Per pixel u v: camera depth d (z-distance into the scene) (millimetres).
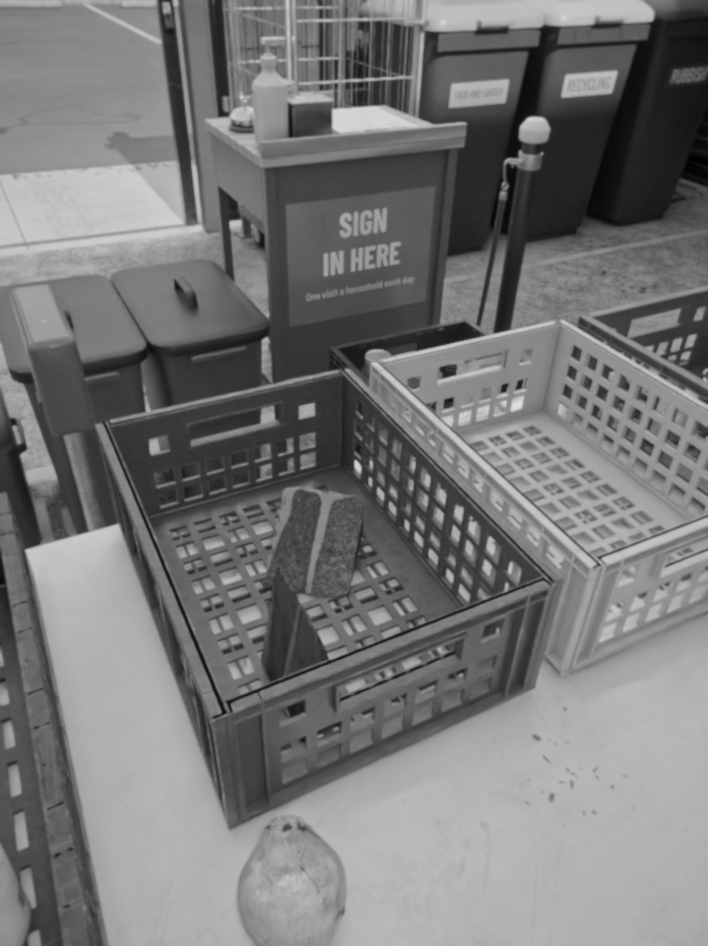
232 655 696
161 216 4065
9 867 480
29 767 600
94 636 727
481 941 517
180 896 536
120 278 1889
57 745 527
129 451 790
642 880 553
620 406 1083
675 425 858
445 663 585
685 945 520
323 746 578
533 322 3069
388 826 580
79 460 1220
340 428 910
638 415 1064
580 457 975
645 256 3724
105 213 4077
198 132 3561
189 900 534
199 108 3506
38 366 1007
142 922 522
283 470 2061
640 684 696
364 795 600
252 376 1758
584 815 592
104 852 560
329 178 1659
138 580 790
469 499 676
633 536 854
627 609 693
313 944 476
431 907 534
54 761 489
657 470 900
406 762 624
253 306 1772
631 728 657
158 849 562
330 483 916
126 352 1565
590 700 679
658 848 573
